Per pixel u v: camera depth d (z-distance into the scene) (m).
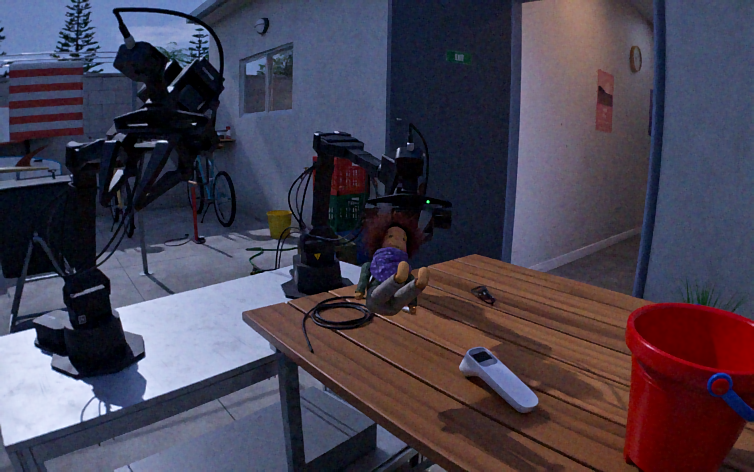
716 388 0.327
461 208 2.663
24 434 0.548
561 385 0.639
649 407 0.405
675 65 1.952
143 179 0.434
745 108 1.721
